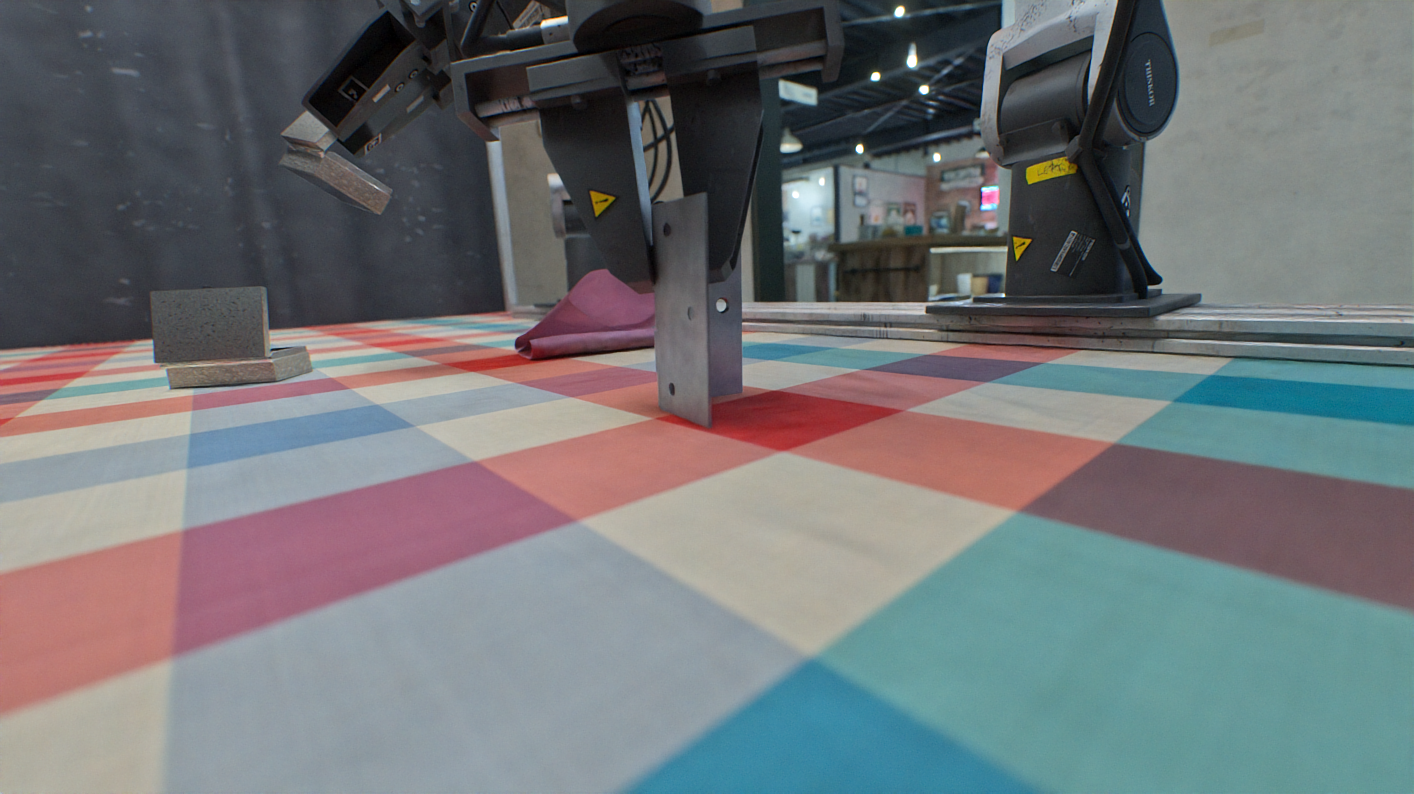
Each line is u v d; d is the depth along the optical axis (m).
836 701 0.072
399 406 0.273
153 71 0.876
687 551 0.114
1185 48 0.925
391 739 0.070
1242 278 0.917
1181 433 0.174
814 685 0.075
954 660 0.079
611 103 0.220
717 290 0.251
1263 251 0.894
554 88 0.216
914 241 2.510
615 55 0.214
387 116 0.392
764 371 0.321
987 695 0.072
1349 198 0.820
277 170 0.980
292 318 1.006
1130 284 0.396
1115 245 0.358
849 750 0.065
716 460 0.170
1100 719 0.067
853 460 0.164
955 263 3.357
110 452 0.213
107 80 0.844
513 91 0.241
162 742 0.071
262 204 0.963
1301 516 0.116
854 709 0.071
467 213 1.185
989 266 3.215
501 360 0.426
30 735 0.073
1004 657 0.079
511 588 0.103
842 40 0.214
